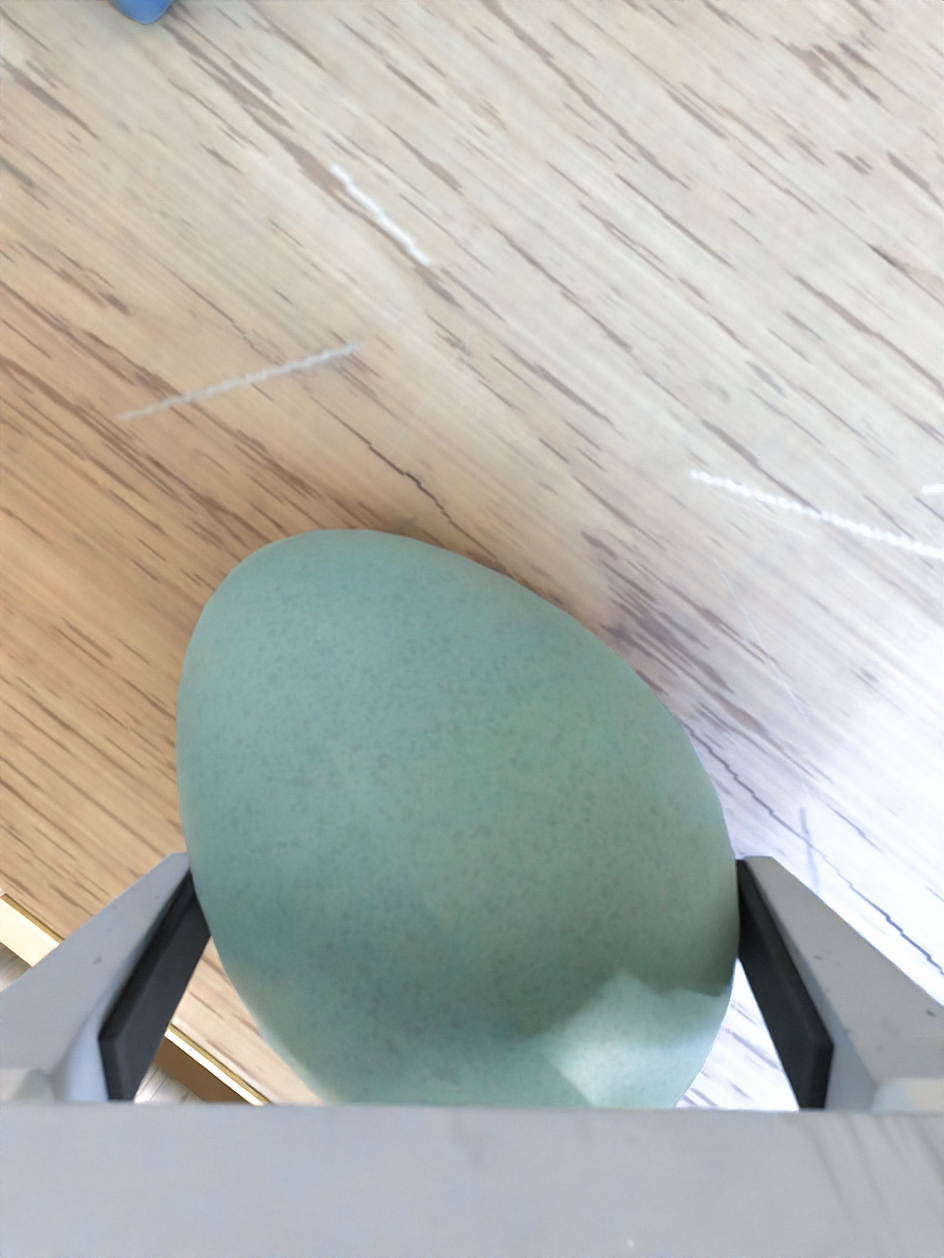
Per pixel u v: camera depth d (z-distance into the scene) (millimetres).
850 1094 74
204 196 129
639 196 127
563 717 82
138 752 136
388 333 130
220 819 84
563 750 80
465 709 80
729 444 129
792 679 131
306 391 131
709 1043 88
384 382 130
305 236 129
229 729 85
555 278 128
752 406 128
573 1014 76
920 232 126
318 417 131
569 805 78
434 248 129
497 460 130
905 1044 73
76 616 135
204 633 95
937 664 130
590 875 77
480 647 85
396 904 75
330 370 130
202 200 129
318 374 131
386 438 131
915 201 125
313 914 77
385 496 131
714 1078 135
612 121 126
